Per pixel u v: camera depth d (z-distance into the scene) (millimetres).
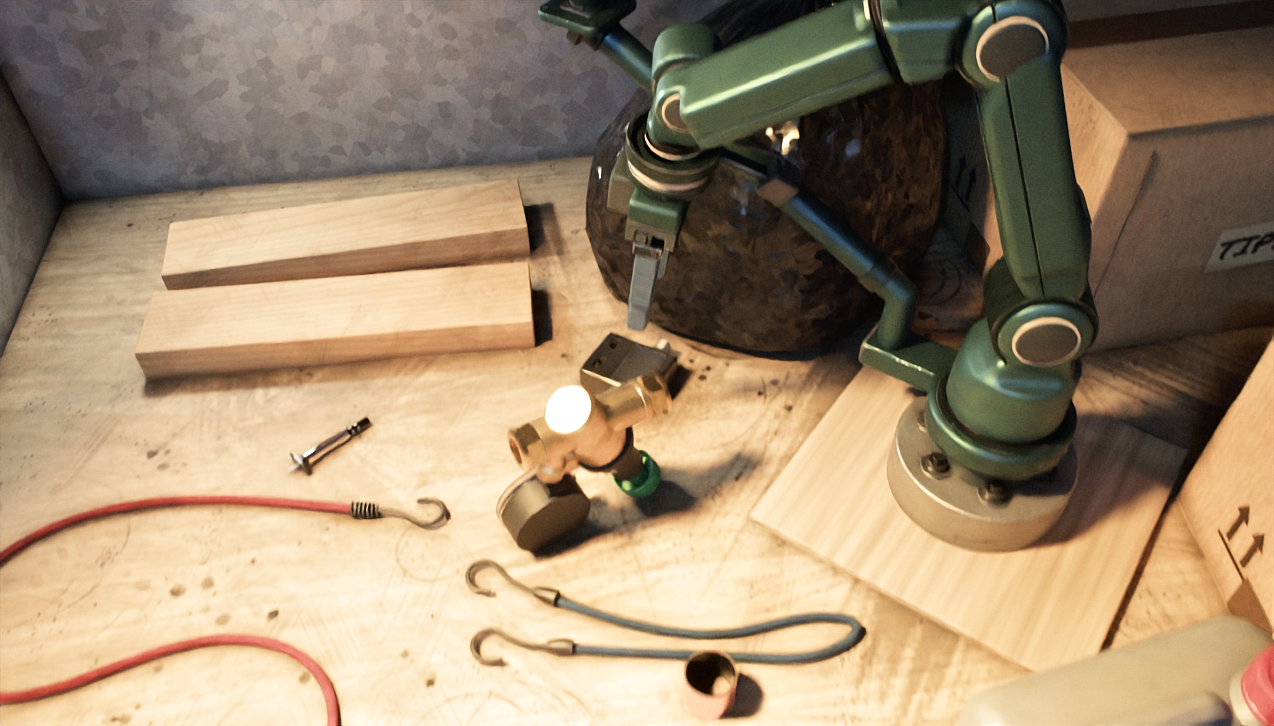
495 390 987
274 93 1144
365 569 851
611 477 912
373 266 1098
